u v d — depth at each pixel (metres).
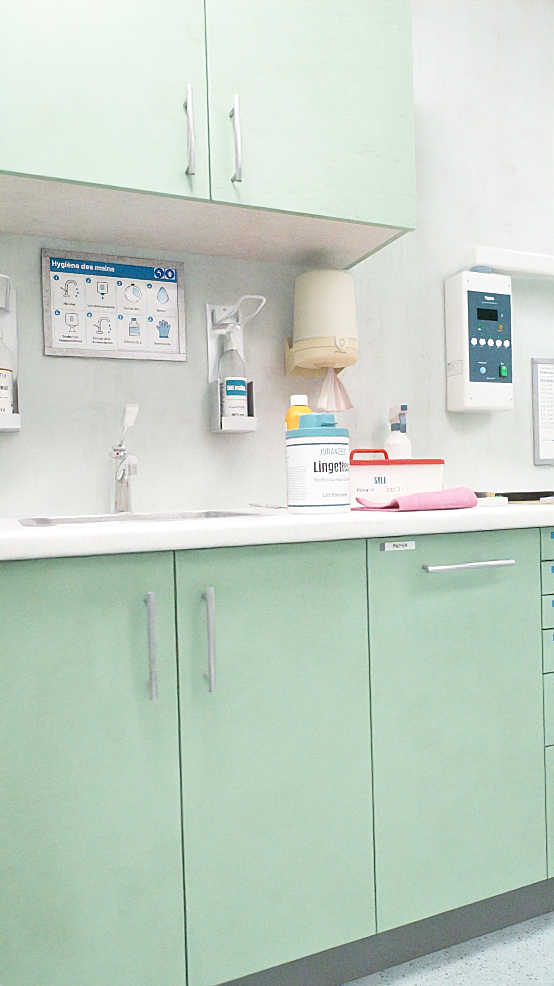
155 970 1.088
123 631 1.065
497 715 1.349
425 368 1.943
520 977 1.293
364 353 1.866
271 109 1.403
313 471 1.267
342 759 1.216
